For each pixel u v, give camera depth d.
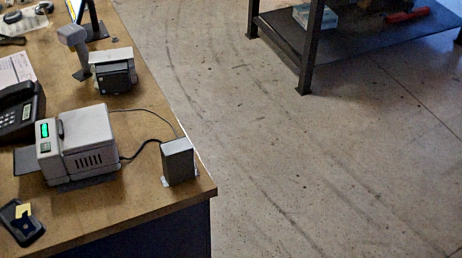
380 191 2.298
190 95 2.821
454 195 2.277
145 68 1.472
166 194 1.106
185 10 3.584
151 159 1.188
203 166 1.174
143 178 1.141
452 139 2.583
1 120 1.221
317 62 2.759
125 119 1.296
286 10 3.215
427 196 2.274
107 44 1.573
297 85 2.912
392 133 2.610
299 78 2.813
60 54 1.530
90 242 1.080
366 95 2.857
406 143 2.553
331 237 2.098
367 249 2.049
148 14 3.536
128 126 1.275
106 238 1.098
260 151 2.491
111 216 1.055
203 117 2.679
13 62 1.497
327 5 3.292
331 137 2.578
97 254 1.129
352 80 2.966
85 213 1.058
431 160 2.458
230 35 3.323
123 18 3.491
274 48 3.211
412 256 2.017
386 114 2.730
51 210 1.060
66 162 1.066
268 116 2.695
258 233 2.112
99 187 1.116
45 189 1.106
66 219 1.044
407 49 3.263
